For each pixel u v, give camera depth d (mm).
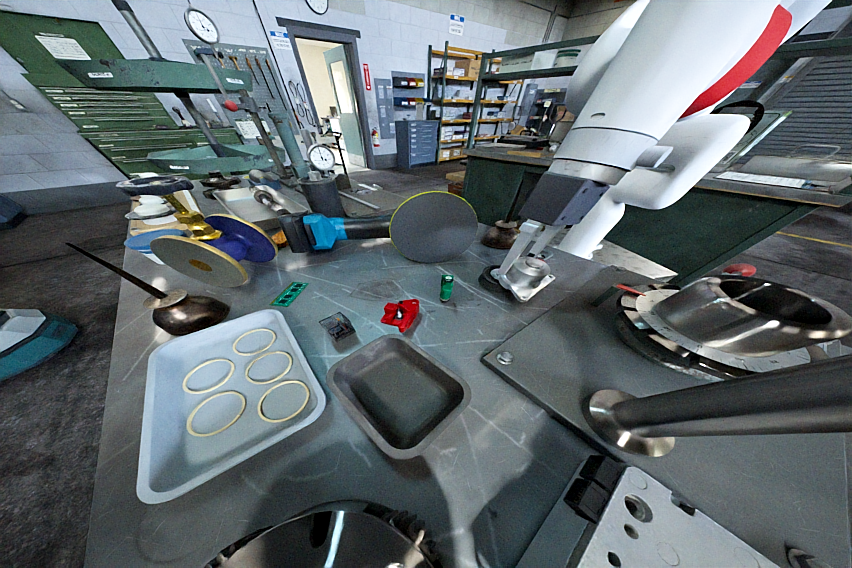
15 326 1067
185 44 2539
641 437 171
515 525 154
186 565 141
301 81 3286
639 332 248
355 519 122
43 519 709
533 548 141
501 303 331
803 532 142
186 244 282
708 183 924
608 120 180
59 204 2831
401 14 3391
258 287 361
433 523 155
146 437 177
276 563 110
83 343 1242
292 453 187
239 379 235
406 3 3338
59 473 799
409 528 123
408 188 3676
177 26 2450
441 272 394
